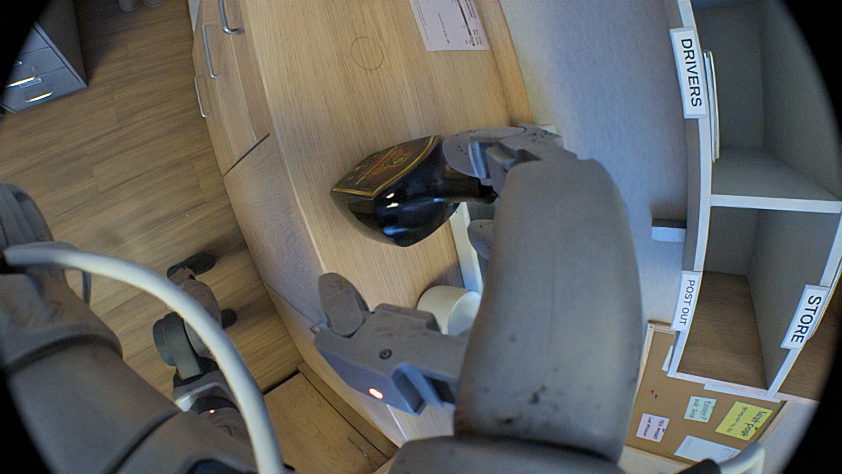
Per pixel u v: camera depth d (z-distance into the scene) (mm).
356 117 383
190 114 859
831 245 117
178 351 367
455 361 73
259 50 282
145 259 794
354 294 111
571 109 548
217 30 438
